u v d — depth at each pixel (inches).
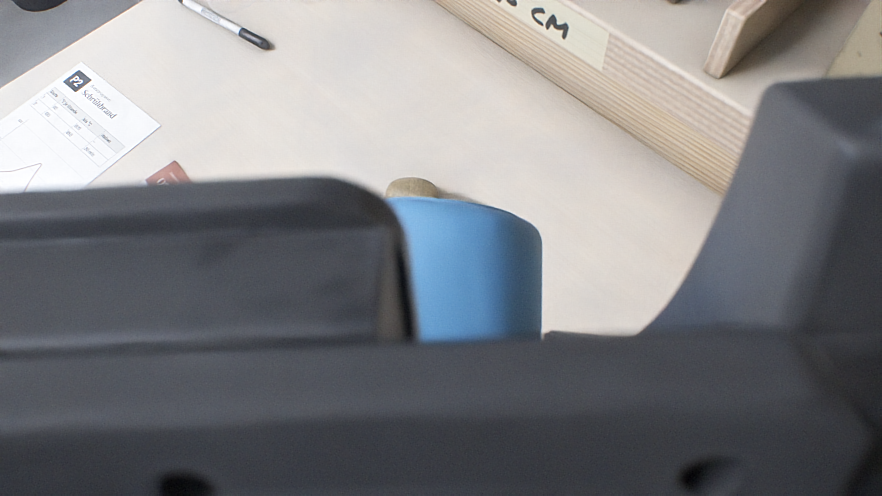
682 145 21.87
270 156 24.65
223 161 24.72
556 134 24.00
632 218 22.04
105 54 28.10
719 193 22.04
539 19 8.43
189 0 28.79
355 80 26.13
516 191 22.95
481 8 25.54
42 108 26.83
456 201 5.91
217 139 25.27
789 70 7.07
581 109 24.45
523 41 24.86
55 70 27.89
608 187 22.71
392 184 21.40
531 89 25.13
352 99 25.66
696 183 22.48
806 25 7.35
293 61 26.93
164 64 27.50
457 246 5.61
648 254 21.35
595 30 7.76
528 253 5.95
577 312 20.59
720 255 2.08
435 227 5.63
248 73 26.83
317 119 25.32
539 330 6.05
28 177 25.13
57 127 26.25
